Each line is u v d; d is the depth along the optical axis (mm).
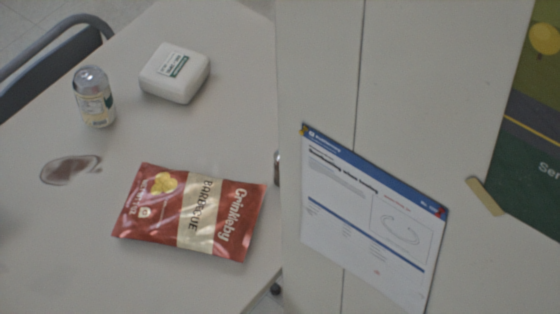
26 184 1643
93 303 1493
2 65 2841
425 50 900
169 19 1897
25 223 1592
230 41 1854
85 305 1491
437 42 881
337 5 944
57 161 1674
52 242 1567
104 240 1567
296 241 1381
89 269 1532
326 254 1334
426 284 1201
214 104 1752
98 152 1685
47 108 1753
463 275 1131
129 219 1559
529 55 810
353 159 1117
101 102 1656
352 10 934
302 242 1356
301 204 1285
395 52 933
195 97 1763
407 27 895
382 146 1061
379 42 939
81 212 1604
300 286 1483
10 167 1667
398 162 1061
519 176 929
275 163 1576
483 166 961
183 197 1556
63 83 1792
